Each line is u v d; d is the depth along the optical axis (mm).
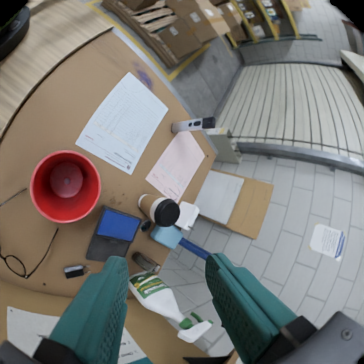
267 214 1050
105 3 359
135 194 348
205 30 658
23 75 86
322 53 878
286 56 1590
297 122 1070
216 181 1353
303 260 723
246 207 1154
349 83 600
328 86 871
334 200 704
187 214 432
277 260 850
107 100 238
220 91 1896
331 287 479
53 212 162
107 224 296
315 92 993
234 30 1441
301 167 989
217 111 1836
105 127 255
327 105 865
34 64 92
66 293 243
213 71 1676
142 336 253
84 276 280
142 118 308
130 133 298
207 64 1553
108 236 310
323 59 972
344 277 435
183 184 462
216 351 293
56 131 187
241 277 59
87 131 231
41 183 156
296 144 1017
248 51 2024
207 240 1283
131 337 233
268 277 833
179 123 351
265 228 1015
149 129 330
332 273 523
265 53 1841
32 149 161
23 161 153
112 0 340
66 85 167
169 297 337
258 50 1863
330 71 841
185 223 419
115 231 313
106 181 288
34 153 166
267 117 1321
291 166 1057
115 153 287
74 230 253
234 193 1226
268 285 803
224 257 82
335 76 777
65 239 240
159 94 319
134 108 286
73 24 92
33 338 69
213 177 1384
